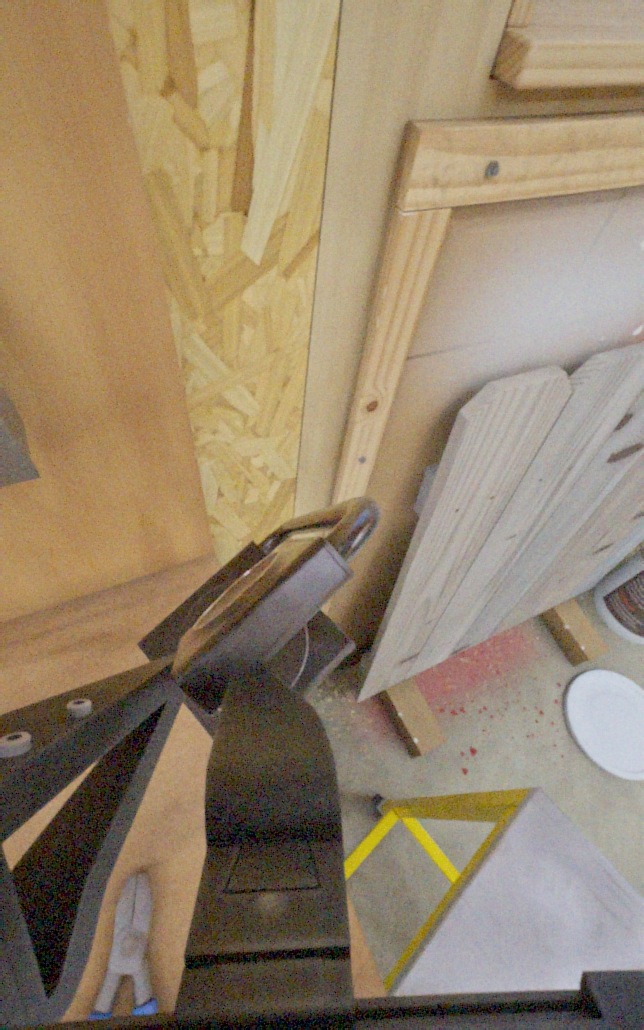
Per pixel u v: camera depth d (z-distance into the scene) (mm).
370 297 348
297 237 286
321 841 63
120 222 224
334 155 258
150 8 188
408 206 284
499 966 417
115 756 108
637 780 1296
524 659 1454
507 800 537
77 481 345
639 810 1255
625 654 1505
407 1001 51
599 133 303
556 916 442
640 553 1430
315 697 1315
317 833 63
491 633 1341
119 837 98
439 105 261
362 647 1380
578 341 515
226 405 373
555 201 344
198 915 55
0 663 430
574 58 253
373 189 282
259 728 79
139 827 375
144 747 110
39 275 227
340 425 460
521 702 1377
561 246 384
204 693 107
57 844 91
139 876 348
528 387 472
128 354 280
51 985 79
